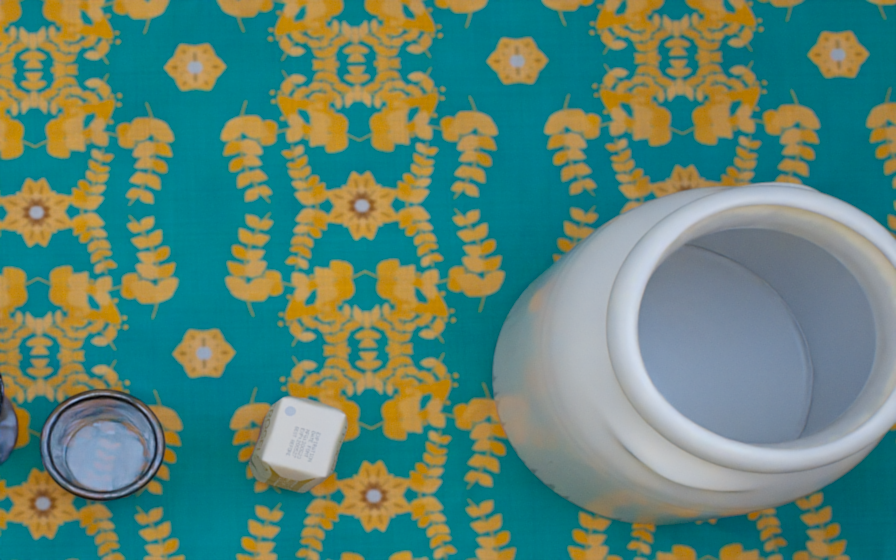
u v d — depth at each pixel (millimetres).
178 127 1159
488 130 1161
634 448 955
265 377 1143
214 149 1158
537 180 1158
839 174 1160
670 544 1135
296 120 1160
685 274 1142
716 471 948
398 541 1133
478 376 1144
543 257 1153
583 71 1166
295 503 1135
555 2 1170
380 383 1143
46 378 1142
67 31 1165
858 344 1057
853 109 1165
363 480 1137
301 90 1163
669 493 980
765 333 1139
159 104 1161
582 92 1164
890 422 915
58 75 1162
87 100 1161
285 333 1146
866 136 1163
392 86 1163
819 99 1165
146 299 1147
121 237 1151
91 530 1132
